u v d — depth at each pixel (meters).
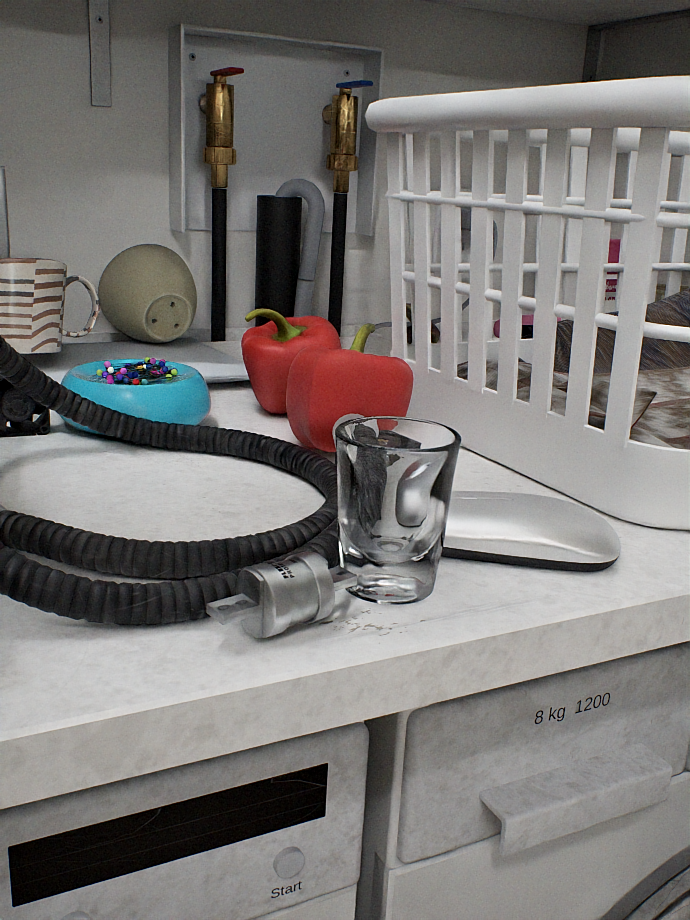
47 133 0.915
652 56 1.105
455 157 0.576
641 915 0.598
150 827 0.413
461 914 0.536
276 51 0.987
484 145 0.549
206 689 0.329
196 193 0.995
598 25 1.139
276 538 0.425
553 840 0.554
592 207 0.480
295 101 1.013
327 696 0.352
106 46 0.911
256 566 0.361
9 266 0.744
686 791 0.602
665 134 0.431
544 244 0.518
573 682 0.515
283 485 0.544
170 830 0.419
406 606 0.400
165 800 0.413
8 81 0.886
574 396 0.519
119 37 0.918
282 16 0.983
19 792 0.305
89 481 0.534
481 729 0.491
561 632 0.400
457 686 0.382
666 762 0.539
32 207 0.929
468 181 1.145
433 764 0.483
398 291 0.665
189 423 0.624
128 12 0.915
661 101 0.416
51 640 0.356
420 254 0.631
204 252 1.022
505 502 0.458
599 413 0.557
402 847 0.496
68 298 0.971
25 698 0.317
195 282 1.028
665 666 0.546
